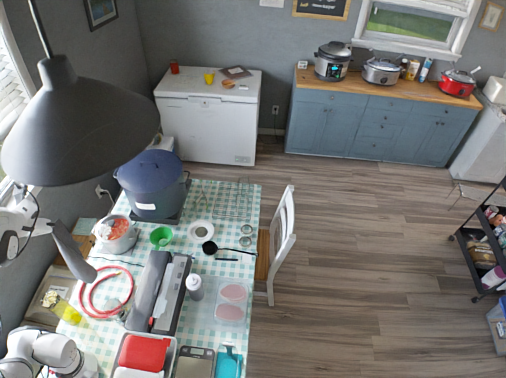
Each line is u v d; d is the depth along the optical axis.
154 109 0.691
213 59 2.885
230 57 2.855
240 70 2.757
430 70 2.726
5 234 0.748
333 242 2.484
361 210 2.742
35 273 1.628
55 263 1.751
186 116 2.664
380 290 2.191
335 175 3.062
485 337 1.918
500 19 2.203
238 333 1.256
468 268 2.329
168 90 2.496
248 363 1.819
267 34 2.654
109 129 0.567
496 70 2.602
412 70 2.646
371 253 2.419
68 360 0.842
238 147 2.888
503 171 2.827
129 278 1.397
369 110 2.681
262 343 1.908
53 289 1.588
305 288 2.190
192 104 2.562
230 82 2.592
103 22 2.040
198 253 1.523
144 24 2.656
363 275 2.277
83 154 0.537
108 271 1.429
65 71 0.526
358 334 1.961
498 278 1.918
